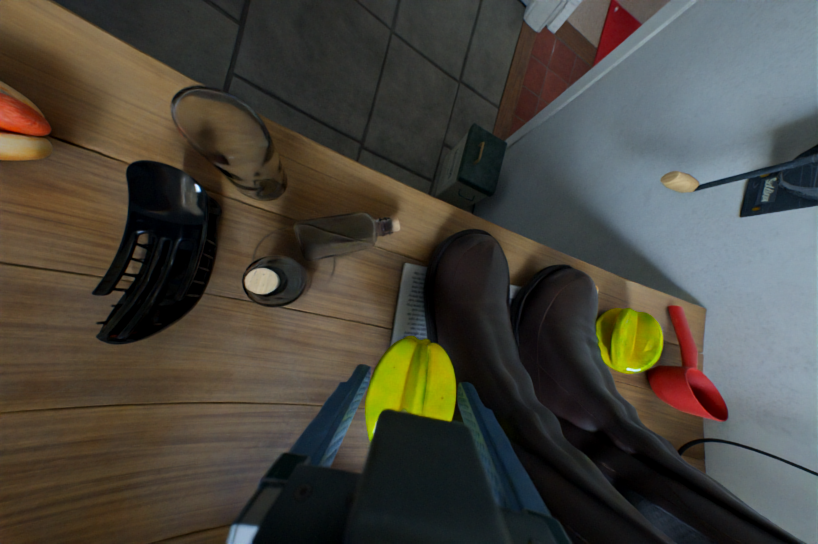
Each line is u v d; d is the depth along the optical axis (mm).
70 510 185
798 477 399
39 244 181
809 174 422
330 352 239
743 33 600
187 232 181
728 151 538
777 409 417
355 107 1155
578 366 242
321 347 236
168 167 165
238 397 212
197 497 204
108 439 189
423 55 1302
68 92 188
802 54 522
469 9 1405
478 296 231
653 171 629
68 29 191
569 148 883
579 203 774
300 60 1077
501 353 208
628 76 782
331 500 69
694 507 172
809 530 392
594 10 1755
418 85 1281
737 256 480
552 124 1004
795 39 538
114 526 191
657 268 559
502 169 1240
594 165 772
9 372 177
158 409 196
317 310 236
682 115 625
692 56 660
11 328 177
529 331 283
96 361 186
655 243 576
